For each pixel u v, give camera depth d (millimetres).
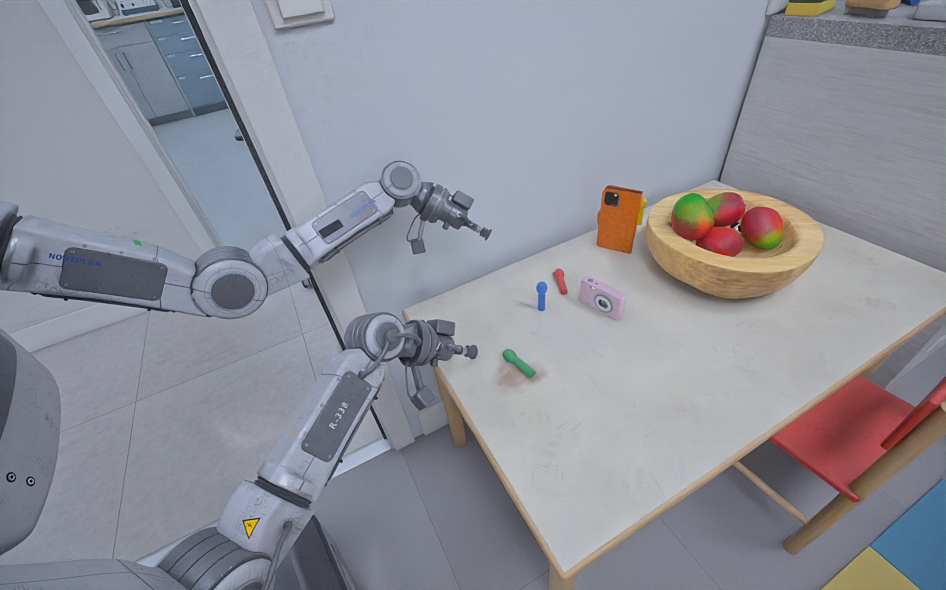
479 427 660
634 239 992
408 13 620
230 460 1254
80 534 1133
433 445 1218
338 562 890
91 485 1241
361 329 532
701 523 990
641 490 562
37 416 387
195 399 1448
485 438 645
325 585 783
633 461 593
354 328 549
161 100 4083
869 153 884
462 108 741
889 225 900
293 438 467
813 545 933
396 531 1051
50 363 1672
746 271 705
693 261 748
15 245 453
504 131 807
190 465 1256
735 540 956
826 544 932
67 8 1261
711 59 954
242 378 1498
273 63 567
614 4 766
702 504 1021
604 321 803
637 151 1008
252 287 599
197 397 1454
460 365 759
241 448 1281
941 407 573
